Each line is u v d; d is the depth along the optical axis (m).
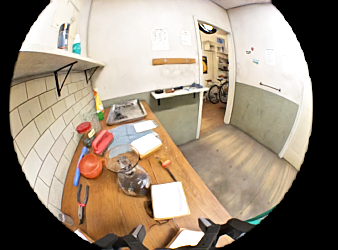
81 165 0.294
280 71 0.611
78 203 0.134
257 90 1.198
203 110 2.849
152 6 0.802
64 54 0.194
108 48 0.867
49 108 0.255
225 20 1.143
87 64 0.529
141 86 1.142
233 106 1.865
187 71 1.265
